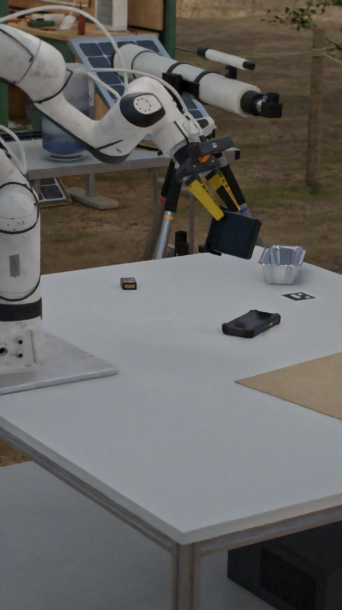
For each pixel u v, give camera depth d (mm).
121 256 7454
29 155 5977
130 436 2946
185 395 3185
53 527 3795
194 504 2632
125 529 3793
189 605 2589
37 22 9995
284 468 2800
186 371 3339
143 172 9561
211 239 3335
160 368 3356
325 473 2779
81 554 3646
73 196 8700
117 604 3395
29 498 3969
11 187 3232
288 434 2972
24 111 10946
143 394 3186
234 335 3601
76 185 9128
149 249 5485
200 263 4267
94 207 8515
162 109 3322
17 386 3182
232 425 3016
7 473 4132
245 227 3314
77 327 3646
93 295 3924
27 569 3559
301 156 10220
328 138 10957
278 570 3356
